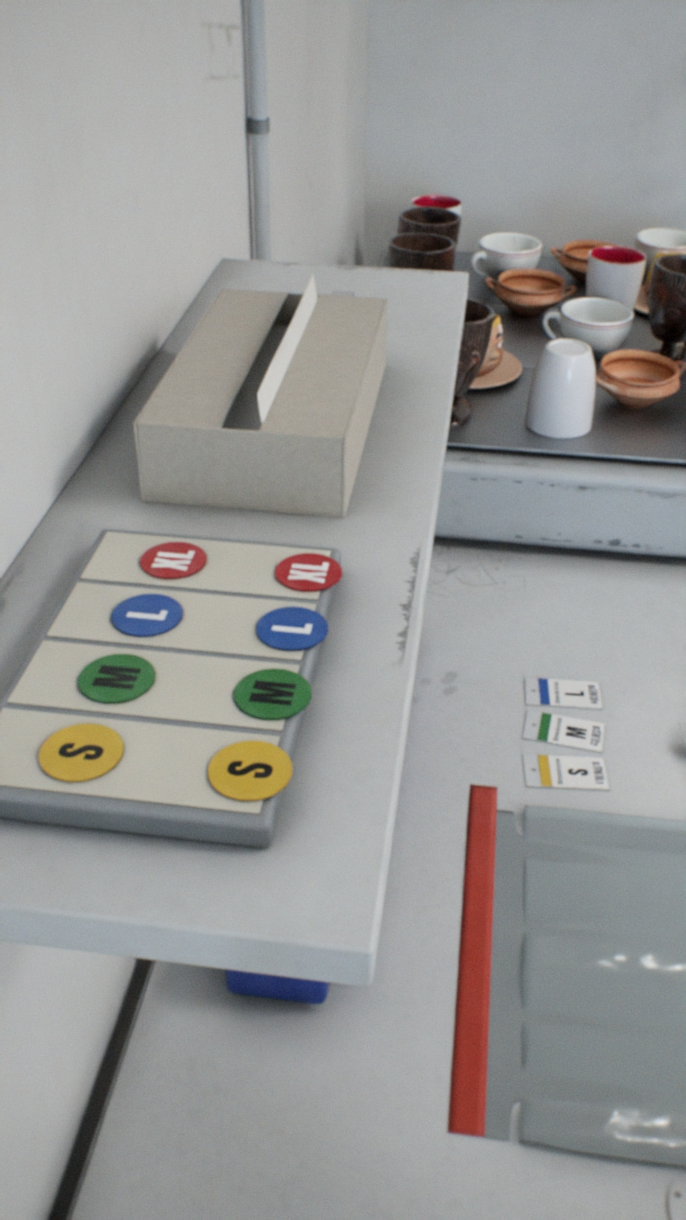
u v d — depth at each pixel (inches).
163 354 32.21
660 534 53.23
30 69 22.09
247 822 16.73
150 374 31.07
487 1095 31.85
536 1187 29.77
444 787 41.87
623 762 43.10
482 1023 33.73
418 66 73.89
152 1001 34.23
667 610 51.33
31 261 22.98
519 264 69.54
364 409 27.04
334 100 61.34
